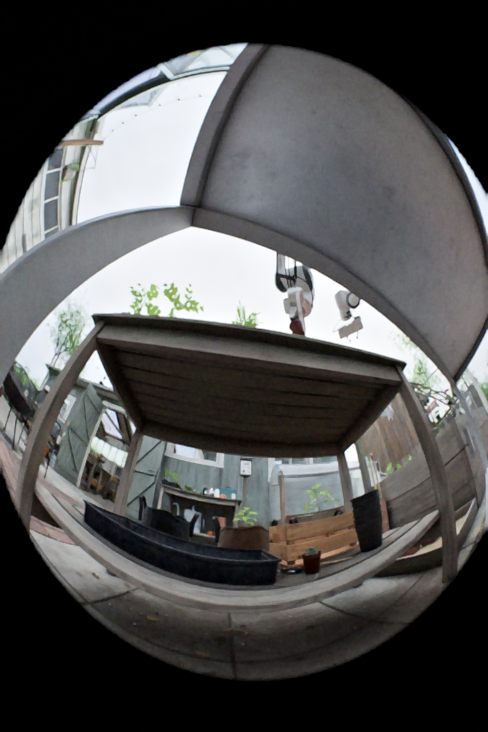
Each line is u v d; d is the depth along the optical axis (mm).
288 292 594
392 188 127
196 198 153
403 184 114
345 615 151
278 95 67
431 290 212
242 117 95
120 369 557
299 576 232
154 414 745
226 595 143
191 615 202
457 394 349
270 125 104
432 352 279
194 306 738
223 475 2855
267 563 232
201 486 2626
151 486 2154
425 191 100
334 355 503
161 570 175
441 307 227
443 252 154
